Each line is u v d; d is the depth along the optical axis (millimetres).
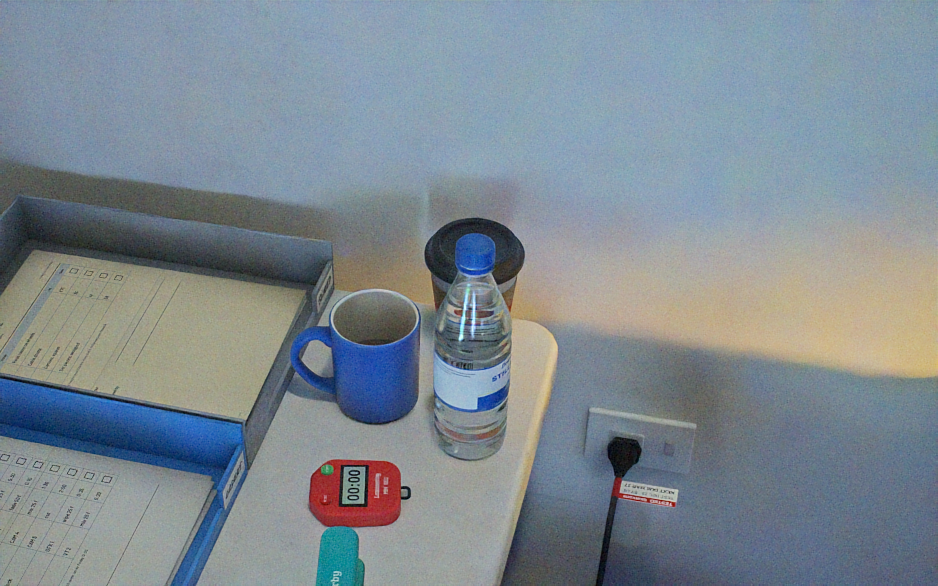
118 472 1195
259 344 1328
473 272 1111
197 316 1358
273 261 1396
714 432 1489
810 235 1309
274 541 1150
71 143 1437
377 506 1160
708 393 1457
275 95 1344
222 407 1261
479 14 1242
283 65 1321
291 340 1339
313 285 1404
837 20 1168
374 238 1427
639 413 1496
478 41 1259
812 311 1363
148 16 1318
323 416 1266
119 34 1338
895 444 1445
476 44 1262
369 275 1459
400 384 1235
